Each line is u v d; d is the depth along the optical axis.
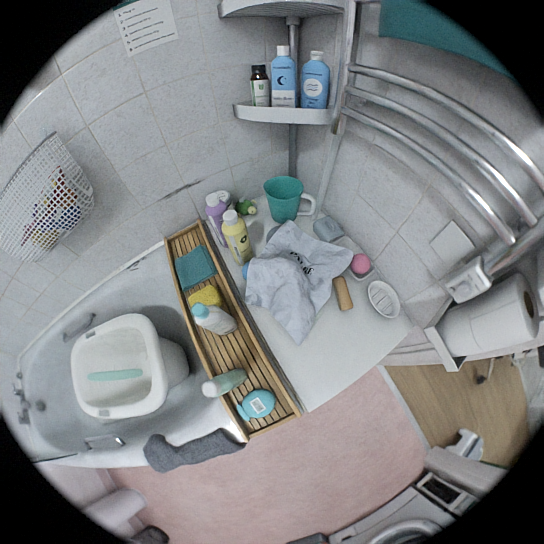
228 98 0.330
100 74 0.114
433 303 0.345
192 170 0.458
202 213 0.611
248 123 0.418
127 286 0.547
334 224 0.549
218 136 0.412
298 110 0.298
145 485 0.448
